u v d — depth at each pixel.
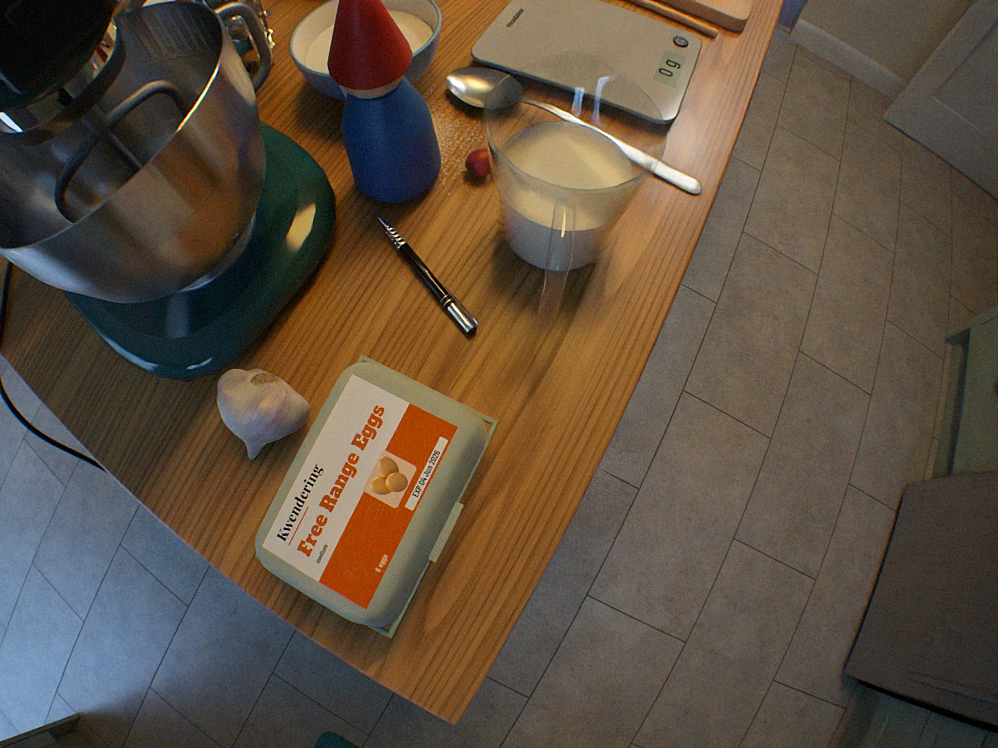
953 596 0.802
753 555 1.169
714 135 0.434
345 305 0.379
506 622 0.313
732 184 1.506
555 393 0.359
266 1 0.508
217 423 0.351
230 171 0.250
